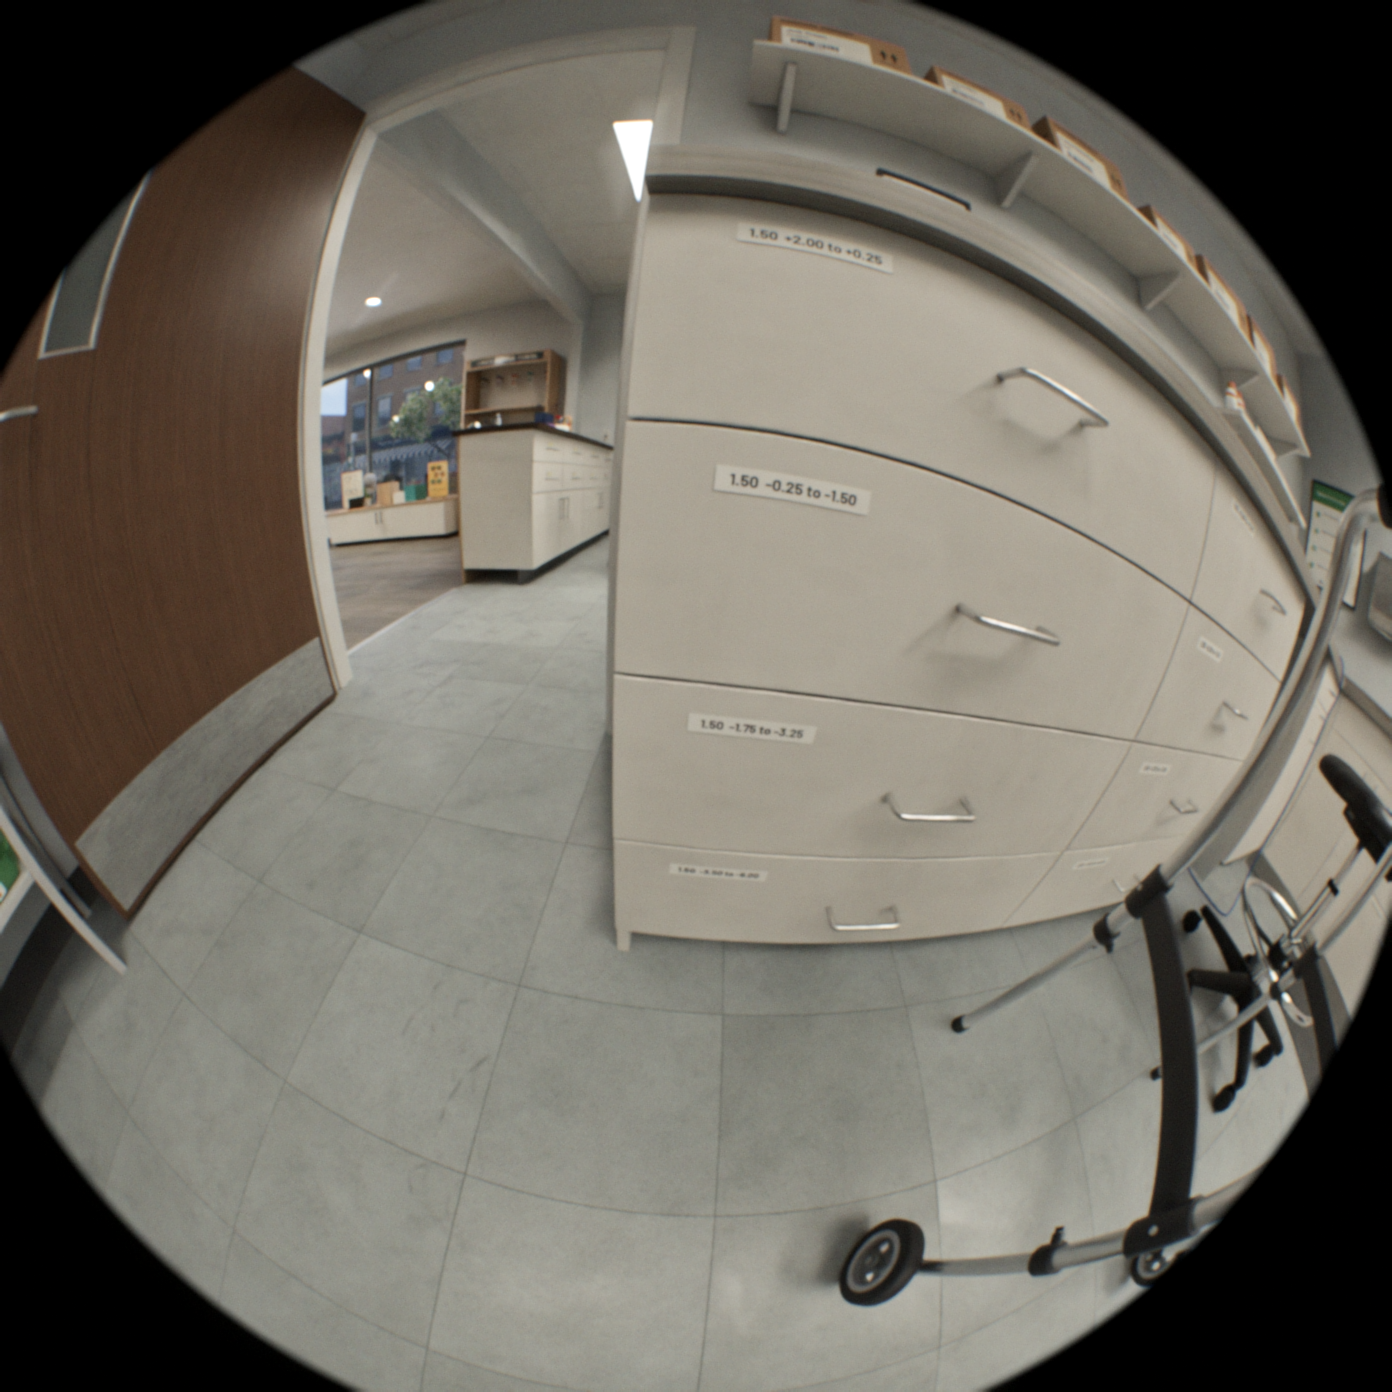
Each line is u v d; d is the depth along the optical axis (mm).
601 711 1217
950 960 572
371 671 1324
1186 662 257
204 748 604
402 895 620
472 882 676
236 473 557
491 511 2137
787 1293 142
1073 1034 375
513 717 1151
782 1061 450
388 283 1886
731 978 571
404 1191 213
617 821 423
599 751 1053
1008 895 468
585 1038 469
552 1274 163
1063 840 408
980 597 276
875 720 341
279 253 295
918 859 429
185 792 536
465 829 781
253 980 379
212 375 352
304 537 872
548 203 1323
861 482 248
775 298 187
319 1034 360
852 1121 358
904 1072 411
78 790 226
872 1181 272
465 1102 353
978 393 196
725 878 457
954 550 261
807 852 427
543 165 918
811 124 261
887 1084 399
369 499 4033
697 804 402
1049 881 454
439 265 1858
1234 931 345
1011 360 174
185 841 519
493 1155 297
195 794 567
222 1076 215
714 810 404
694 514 272
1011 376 172
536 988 527
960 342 178
